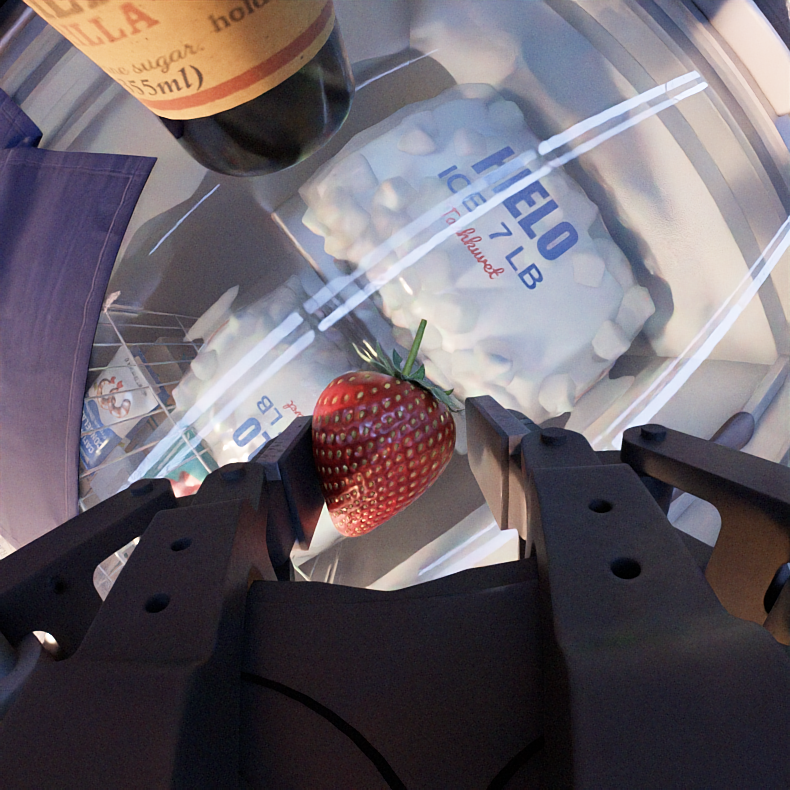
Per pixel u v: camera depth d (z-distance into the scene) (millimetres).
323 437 77
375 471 73
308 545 72
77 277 98
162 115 57
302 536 70
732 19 65
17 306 98
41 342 101
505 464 66
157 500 50
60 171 90
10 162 80
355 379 78
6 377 102
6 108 80
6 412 105
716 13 69
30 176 86
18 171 82
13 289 97
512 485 65
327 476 78
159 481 57
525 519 59
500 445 66
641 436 52
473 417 91
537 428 77
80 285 98
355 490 75
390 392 74
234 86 51
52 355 102
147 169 93
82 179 91
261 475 57
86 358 102
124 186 93
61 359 102
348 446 73
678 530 50
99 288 99
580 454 50
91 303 100
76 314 100
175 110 53
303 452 79
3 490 111
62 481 109
